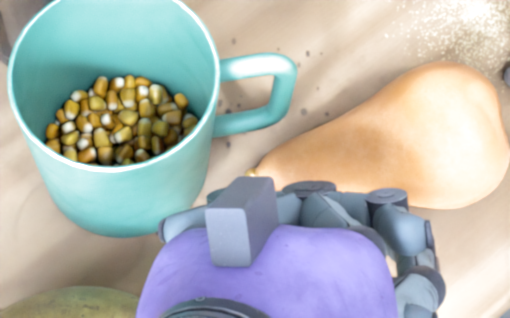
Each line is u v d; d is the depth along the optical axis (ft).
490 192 2.203
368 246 1.647
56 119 2.305
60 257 2.251
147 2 2.116
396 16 2.433
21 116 2.060
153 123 2.290
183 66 2.217
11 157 2.316
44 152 1.992
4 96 2.359
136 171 1.987
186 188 2.172
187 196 2.212
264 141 2.337
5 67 2.380
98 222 2.199
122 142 2.265
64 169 2.010
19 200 2.288
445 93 2.132
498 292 2.244
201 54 2.120
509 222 2.290
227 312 1.513
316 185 1.850
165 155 1.982
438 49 2.410
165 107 2.288
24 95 2.118
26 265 2.245
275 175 2.213
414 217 1.725
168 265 1.682
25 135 2.023
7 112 2.348
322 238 1.643
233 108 2.359
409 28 2.425
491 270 2.258
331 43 2.410
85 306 1.998
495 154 2.143
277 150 2.230
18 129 2.336
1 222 2.272
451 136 2.111
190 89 2.253
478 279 2.252
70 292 2.031
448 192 2.155
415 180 2.149
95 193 2.067
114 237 2.259
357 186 2.188
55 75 2.221
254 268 1.592
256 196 1.603
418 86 2.151
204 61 2.119
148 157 2.252
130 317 2.005
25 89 2.123
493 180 2.166
